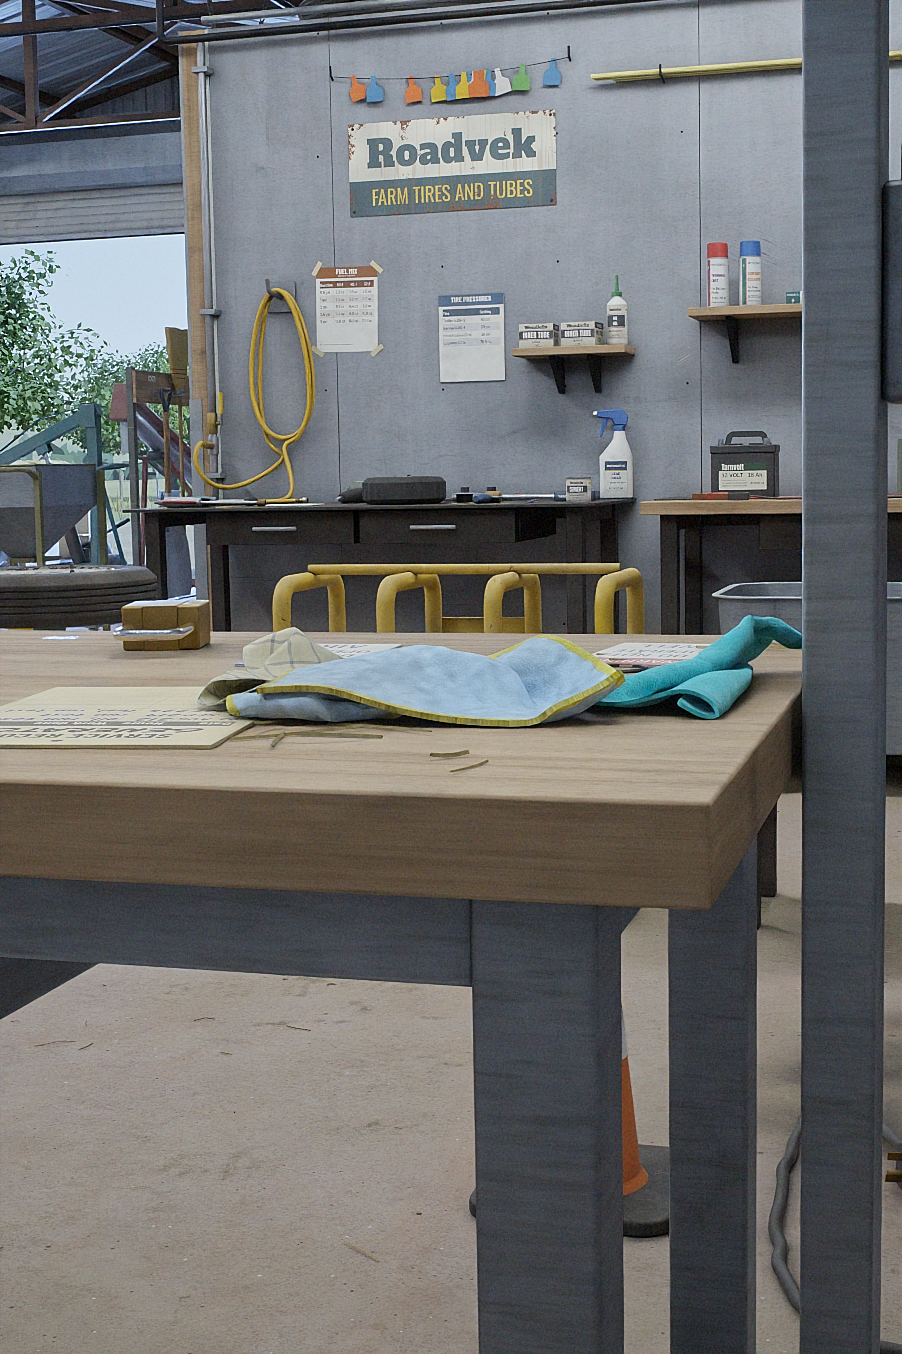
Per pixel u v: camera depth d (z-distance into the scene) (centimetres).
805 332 84.7
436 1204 244.8
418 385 610.6
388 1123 275.5
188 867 67.7
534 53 587.5
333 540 562.3
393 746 75.6
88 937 76.0
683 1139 115.6
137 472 1029.6
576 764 70.2
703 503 528.5
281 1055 308.6
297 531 565.3
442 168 599.9
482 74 590.8
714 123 574.2
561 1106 70.0
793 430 577.9
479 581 612.2
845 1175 88.5
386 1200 246.5
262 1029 323.2
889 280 84.6
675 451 589.1
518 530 549.9
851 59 82.7
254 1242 233.8
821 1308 89.6
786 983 345.0
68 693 94.4
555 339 584.5
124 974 360.3
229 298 625.9
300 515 564.4
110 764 72.4
